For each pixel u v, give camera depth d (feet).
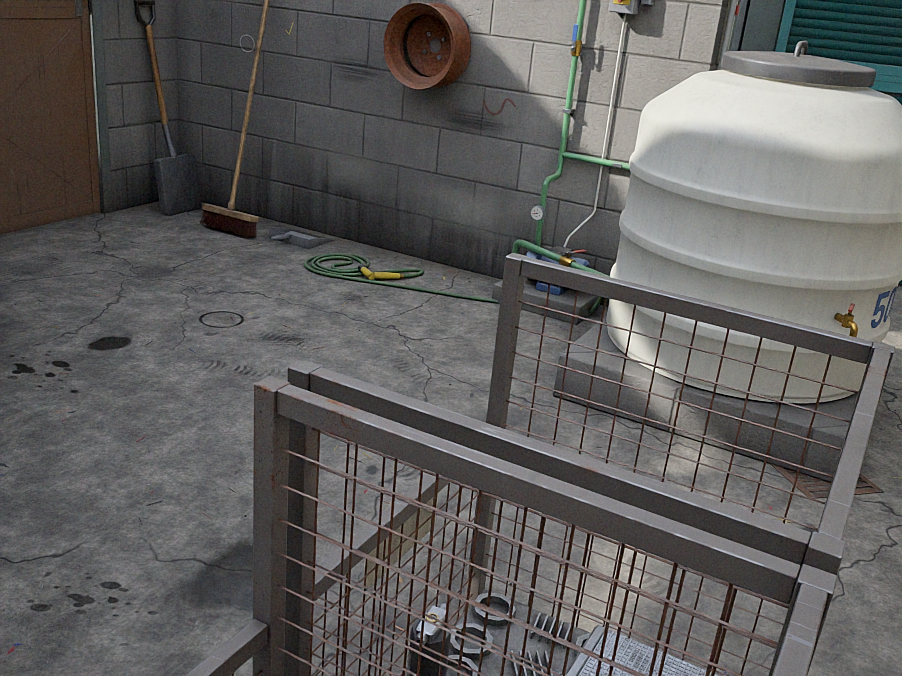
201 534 7.063
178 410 8.889
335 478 7.993
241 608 6.315
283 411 3.275
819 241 8.322
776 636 6.542
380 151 13.904
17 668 5.616
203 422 8.712
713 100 8.633
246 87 14.810
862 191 8.170
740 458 9.002
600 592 6.837
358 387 3.339
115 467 7.839
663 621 2.787
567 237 12.415
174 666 5.753
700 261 8.713
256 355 10.247
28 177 13.447
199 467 7.960
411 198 13.884
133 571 6.578
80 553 6.713
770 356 8.789
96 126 14.340
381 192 14.124
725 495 8.315
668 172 8.858
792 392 8.935
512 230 13.193
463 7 12.522
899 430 9.923
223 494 7.604
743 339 8.744
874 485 8.707
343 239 14.719
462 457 2.936
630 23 11.473
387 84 13.487
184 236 14.115
